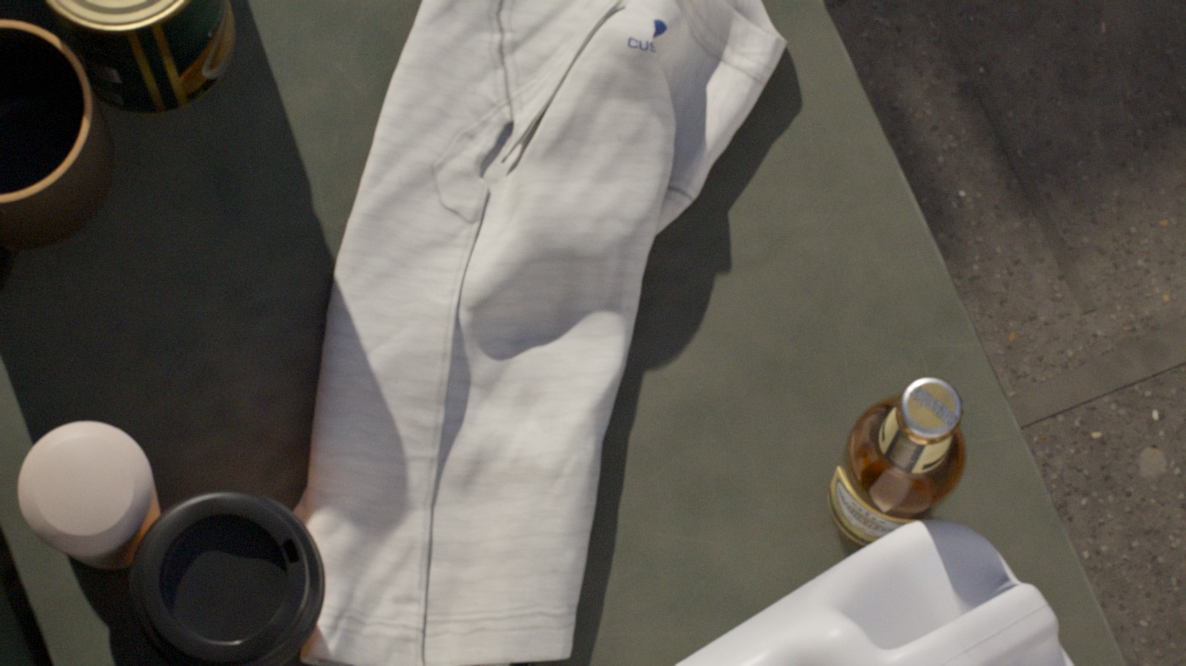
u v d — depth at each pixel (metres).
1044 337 2.372
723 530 1.388
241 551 1.272
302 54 1.437
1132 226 2.394
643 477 1.393
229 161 1.424
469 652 1.361
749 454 1.396
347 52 1.437
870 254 1.418
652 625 1.377
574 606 1.369
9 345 1.402
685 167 1.414
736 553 1.385
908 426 1.167
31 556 1.380
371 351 1.390
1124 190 2.400
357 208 1.410
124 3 1.312
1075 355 2.369
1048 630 1.168
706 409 1.400
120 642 1.372
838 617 1.120
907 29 2.428
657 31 1.393
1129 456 2.351
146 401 1.397
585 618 1.377
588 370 1.391
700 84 1.431
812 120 1.433
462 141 1.422
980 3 2.434
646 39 1.386
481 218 1.413
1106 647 1.377
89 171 1.353
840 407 1.401
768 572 1.383
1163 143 2.410
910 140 2.407
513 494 1.379
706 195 1.424
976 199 2.397
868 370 1.406
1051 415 2.358
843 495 1.302
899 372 1.406
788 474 1.394
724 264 1.416
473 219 1.413
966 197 2.397
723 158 1.428
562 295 1.397
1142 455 2.351
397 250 1.408
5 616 1.328
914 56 2.423
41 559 1.380
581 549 1.371
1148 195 2.400
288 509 1.286
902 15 2.431
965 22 2.431
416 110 1.421
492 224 1.411
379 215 1.409
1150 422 2.357
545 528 1.370
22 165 1.412
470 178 1.418
